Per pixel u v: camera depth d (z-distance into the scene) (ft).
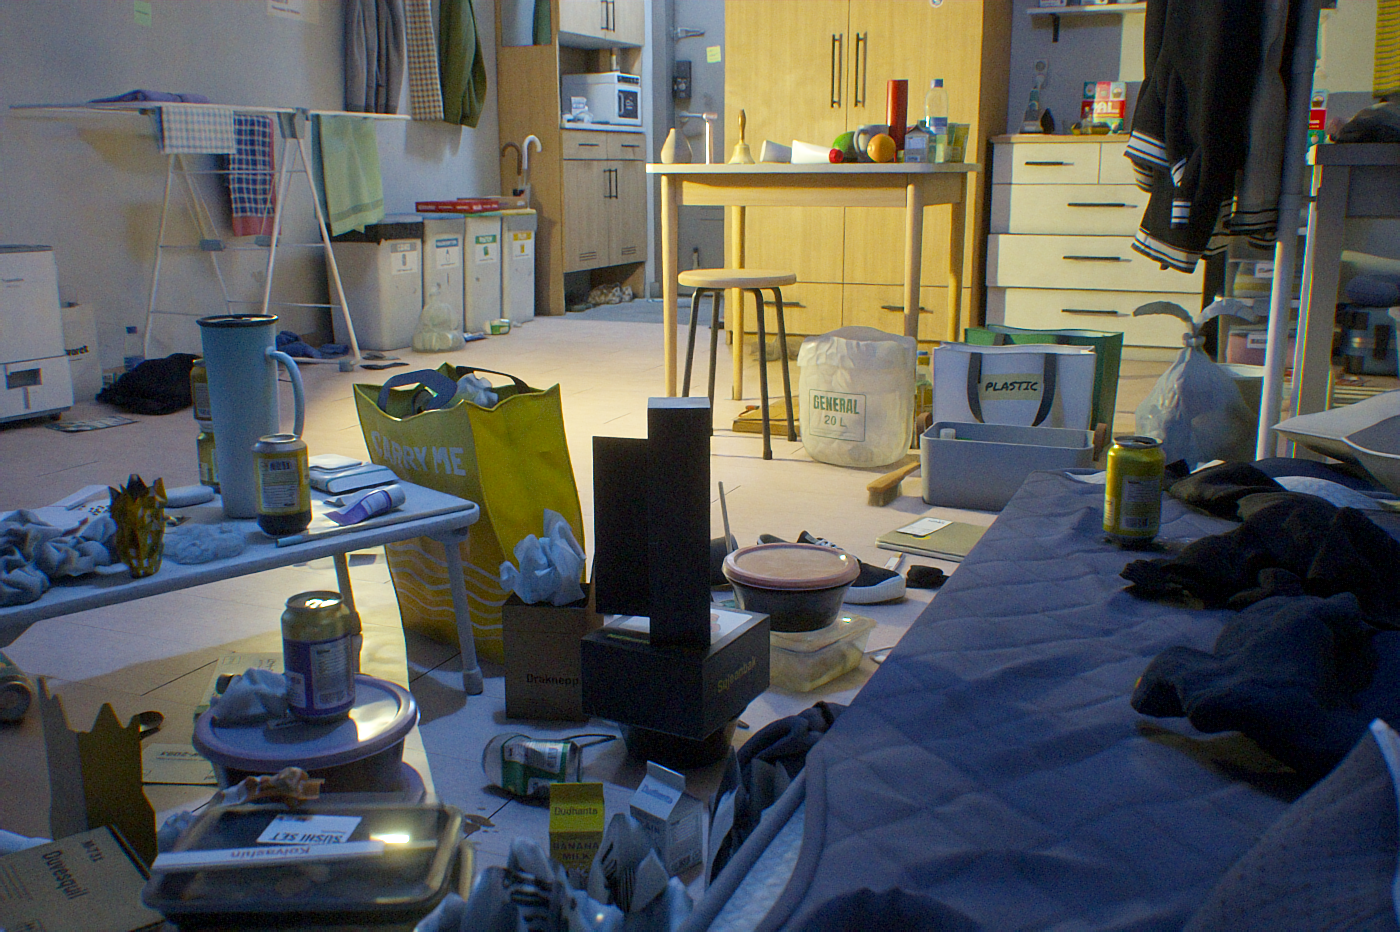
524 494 6.296
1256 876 2.156
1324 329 7.734
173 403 13.004
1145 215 7.916
